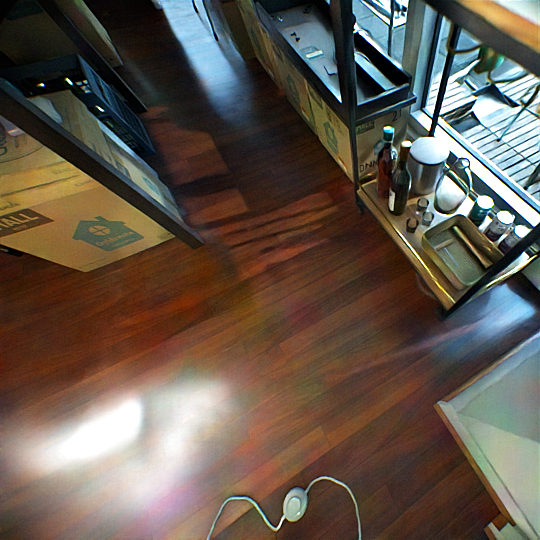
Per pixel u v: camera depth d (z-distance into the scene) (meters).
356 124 0.936
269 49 1.425
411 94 0.987
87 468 0.781
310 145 1.377
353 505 0.726
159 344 0.926
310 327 0.946
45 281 1.041
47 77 1.584
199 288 1.019
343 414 0.821
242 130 1.435
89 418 0.834
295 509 0.703
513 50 0.300
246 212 1.183
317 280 1.028
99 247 0.997
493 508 0.722
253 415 0.823
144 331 0.948
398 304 0.980
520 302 0.977
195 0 2.045
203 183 1.265
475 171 1.039
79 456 0.794
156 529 0.719
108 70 1.318
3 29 1.396
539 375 0.598
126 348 0.923
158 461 0.780
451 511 0.719
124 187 0.778
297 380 0.867
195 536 0.710
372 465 0.763
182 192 1.240
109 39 1.756
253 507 0.729
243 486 0.748
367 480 0.748
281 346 0.917
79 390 0.869
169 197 1.170
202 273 1.048
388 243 1.099
